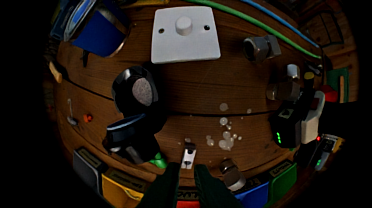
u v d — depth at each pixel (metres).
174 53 0.110
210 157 0.117
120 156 0.088
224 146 0.122
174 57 0.110
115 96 0.079
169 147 0.113
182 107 0.123
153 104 0.087
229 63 0.137
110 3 0.062
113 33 0.089
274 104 0.140
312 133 0.058
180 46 0.112
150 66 0.124
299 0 0.567
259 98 0.137
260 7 0.154
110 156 0.090
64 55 0.086
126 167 0.091
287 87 0.096
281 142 0.102
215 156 0.118
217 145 0.121
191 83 0.128
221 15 0.147
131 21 0.130
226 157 0.119
